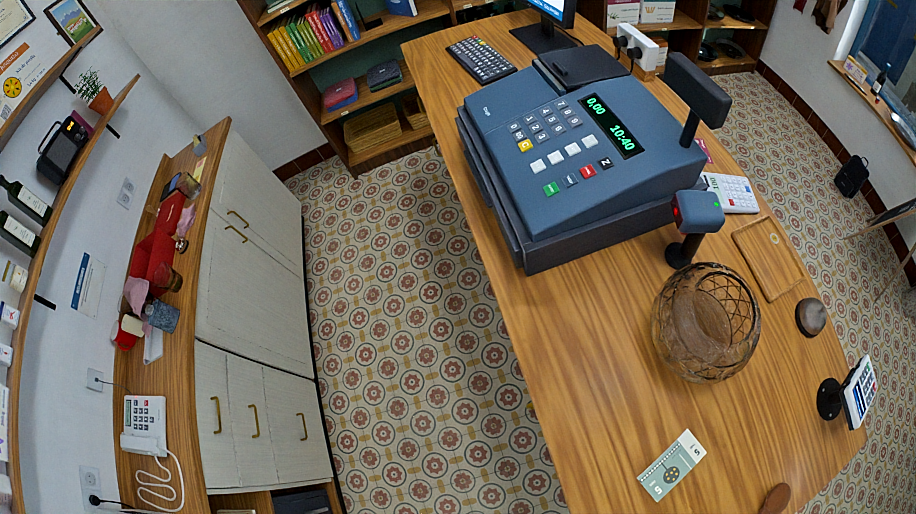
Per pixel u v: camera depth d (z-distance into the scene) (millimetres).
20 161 421
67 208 683
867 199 1321
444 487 1344
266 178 1664
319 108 1756
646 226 606
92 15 622
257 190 1542
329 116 1722
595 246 616
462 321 1647
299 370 1448
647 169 490
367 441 1489
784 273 525
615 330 576
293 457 1138
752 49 1842
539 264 612
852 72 1043
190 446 683
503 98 663
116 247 944
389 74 1681
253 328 1219
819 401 404
